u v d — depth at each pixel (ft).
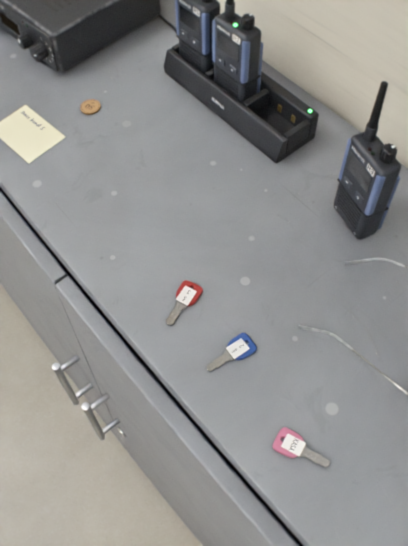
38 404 4.641
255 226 2.268
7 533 4.120
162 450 2.496
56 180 2.415
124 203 2.342
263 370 1.964
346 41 2.312
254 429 1.861
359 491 1.746
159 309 2.094
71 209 2.334
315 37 2.441
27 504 4.231
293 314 2.069
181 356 1.999
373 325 2.037
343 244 2.215
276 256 2.195
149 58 2.797
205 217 2.296
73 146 2.510
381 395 1.904
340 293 2.107
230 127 2.541
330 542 1.671
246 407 1.900
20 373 4.782
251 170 2.413
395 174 1.928
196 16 2.365
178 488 2.888
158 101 2.638
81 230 2.280
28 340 4.936
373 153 1.929
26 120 2.598
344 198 2.178
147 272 2.174
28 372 4.786
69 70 2.771
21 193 2.385
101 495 4.261
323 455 1.809
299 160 2.435
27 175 2.434
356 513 1.711
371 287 2.116
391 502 1.723
